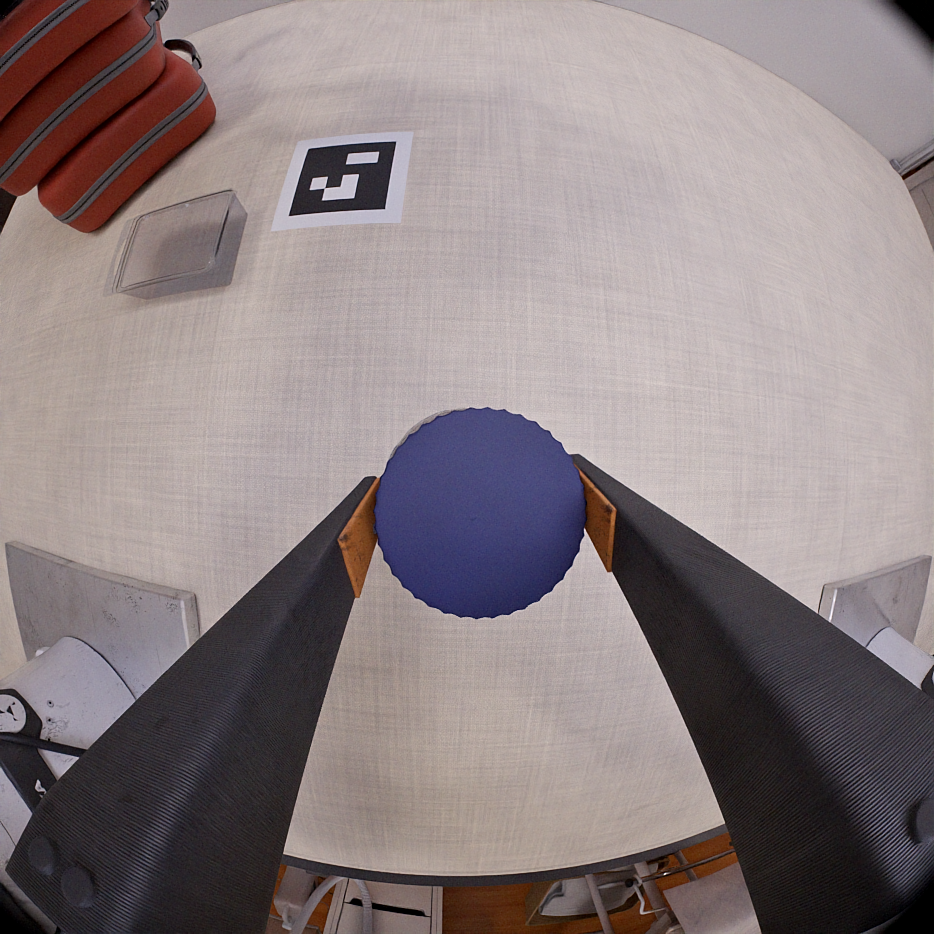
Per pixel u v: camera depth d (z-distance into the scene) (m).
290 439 0.224
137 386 0.223
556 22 0.233
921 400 0.234
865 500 0.230
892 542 0.230
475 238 0.227
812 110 0.239
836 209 0.235
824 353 0.231
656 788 0.224
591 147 0.230
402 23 0.231
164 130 0.185
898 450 0.232
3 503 0.219
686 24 0.226
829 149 0.237
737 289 0.230
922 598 0.213
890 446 0.231
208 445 0.223
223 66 0.228
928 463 0.233
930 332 0.236
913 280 0.237
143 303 0.224
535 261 0.228
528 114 0.230
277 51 0.229
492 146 0.229
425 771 0.222
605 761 0.224
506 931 0.915
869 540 0.230
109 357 0.223
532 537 0.083
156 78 0.139
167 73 0.146
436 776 0.222
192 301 0.224
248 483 0.224
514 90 0.230
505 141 0.229
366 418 0.225
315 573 0.059
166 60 0.147
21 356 0.221
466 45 0.231
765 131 0.235
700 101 0.233
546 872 0.225
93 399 0.222
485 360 0.226
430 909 0.665
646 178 0.230
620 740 0.224
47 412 0.221
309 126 0.227
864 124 0.213
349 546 0.074
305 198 0.226
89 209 0.189
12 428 0.220
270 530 0.223
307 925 0.888
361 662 0.223
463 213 0.228
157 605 0.204
